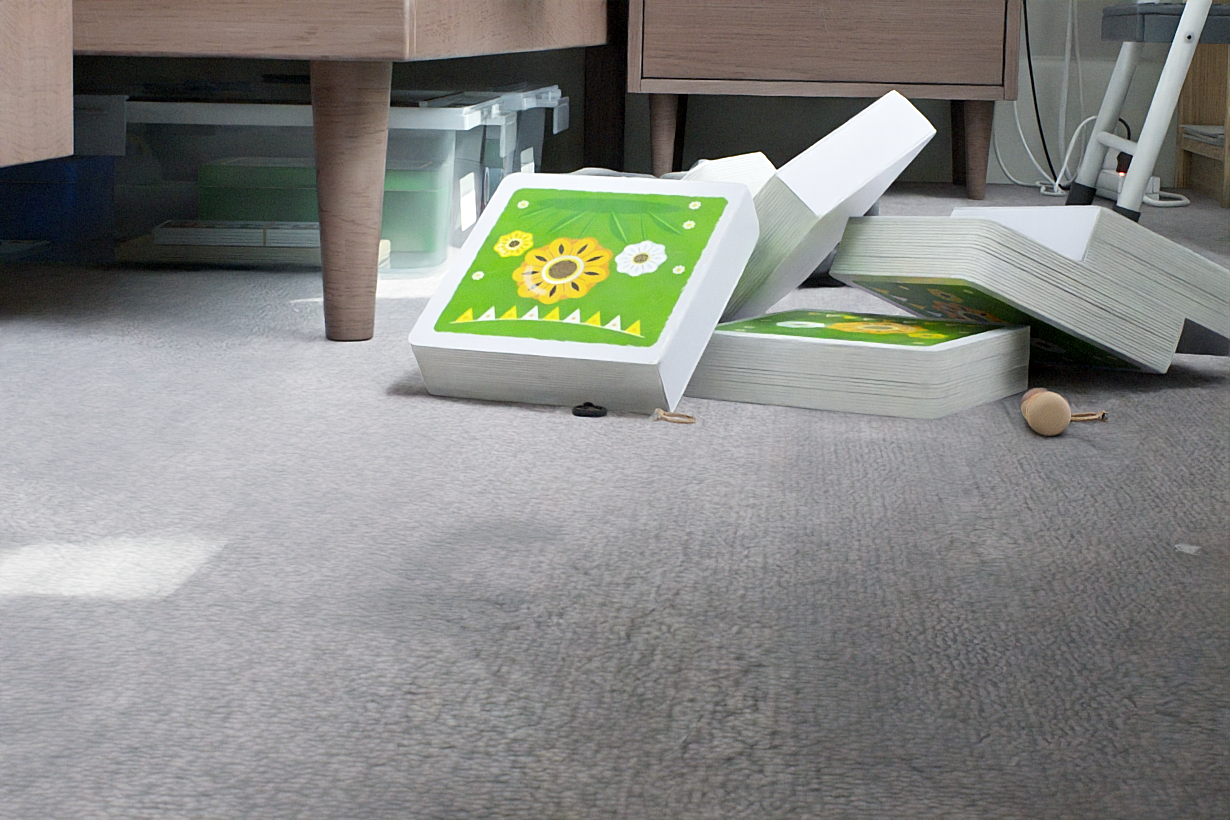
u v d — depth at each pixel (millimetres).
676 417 1462
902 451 1359
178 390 1529
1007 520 1173
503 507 1180
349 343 1767
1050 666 904
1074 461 1338
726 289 1528
